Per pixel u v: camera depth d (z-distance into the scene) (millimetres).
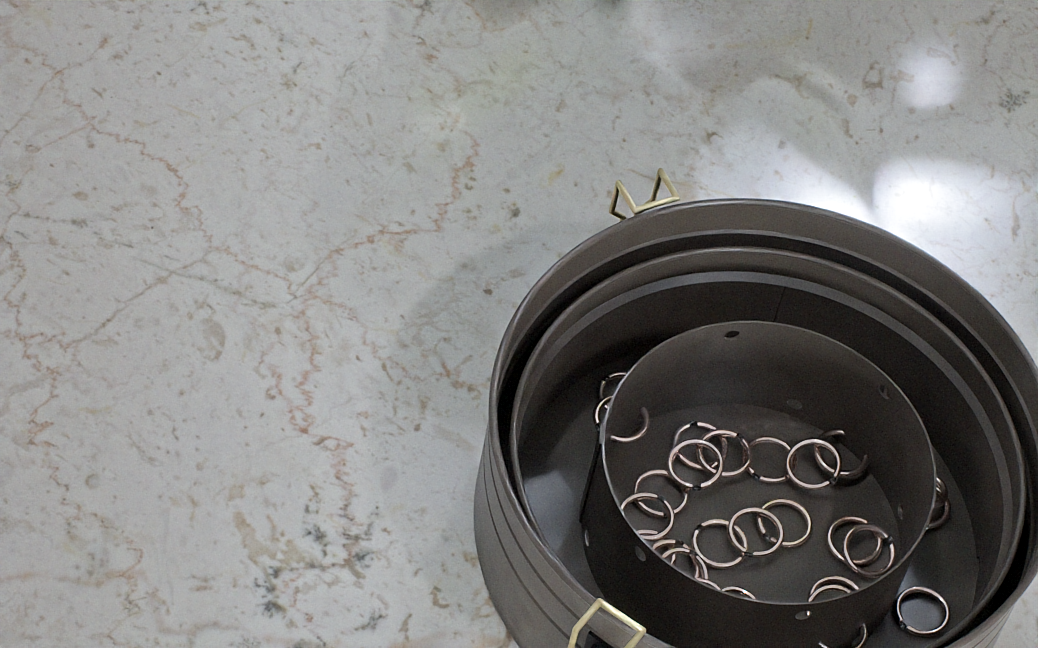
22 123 1157
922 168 1203
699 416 1113
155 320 1108
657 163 1186
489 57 1209
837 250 1098
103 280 1116
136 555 1046
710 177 1185
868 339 1111
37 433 1071
